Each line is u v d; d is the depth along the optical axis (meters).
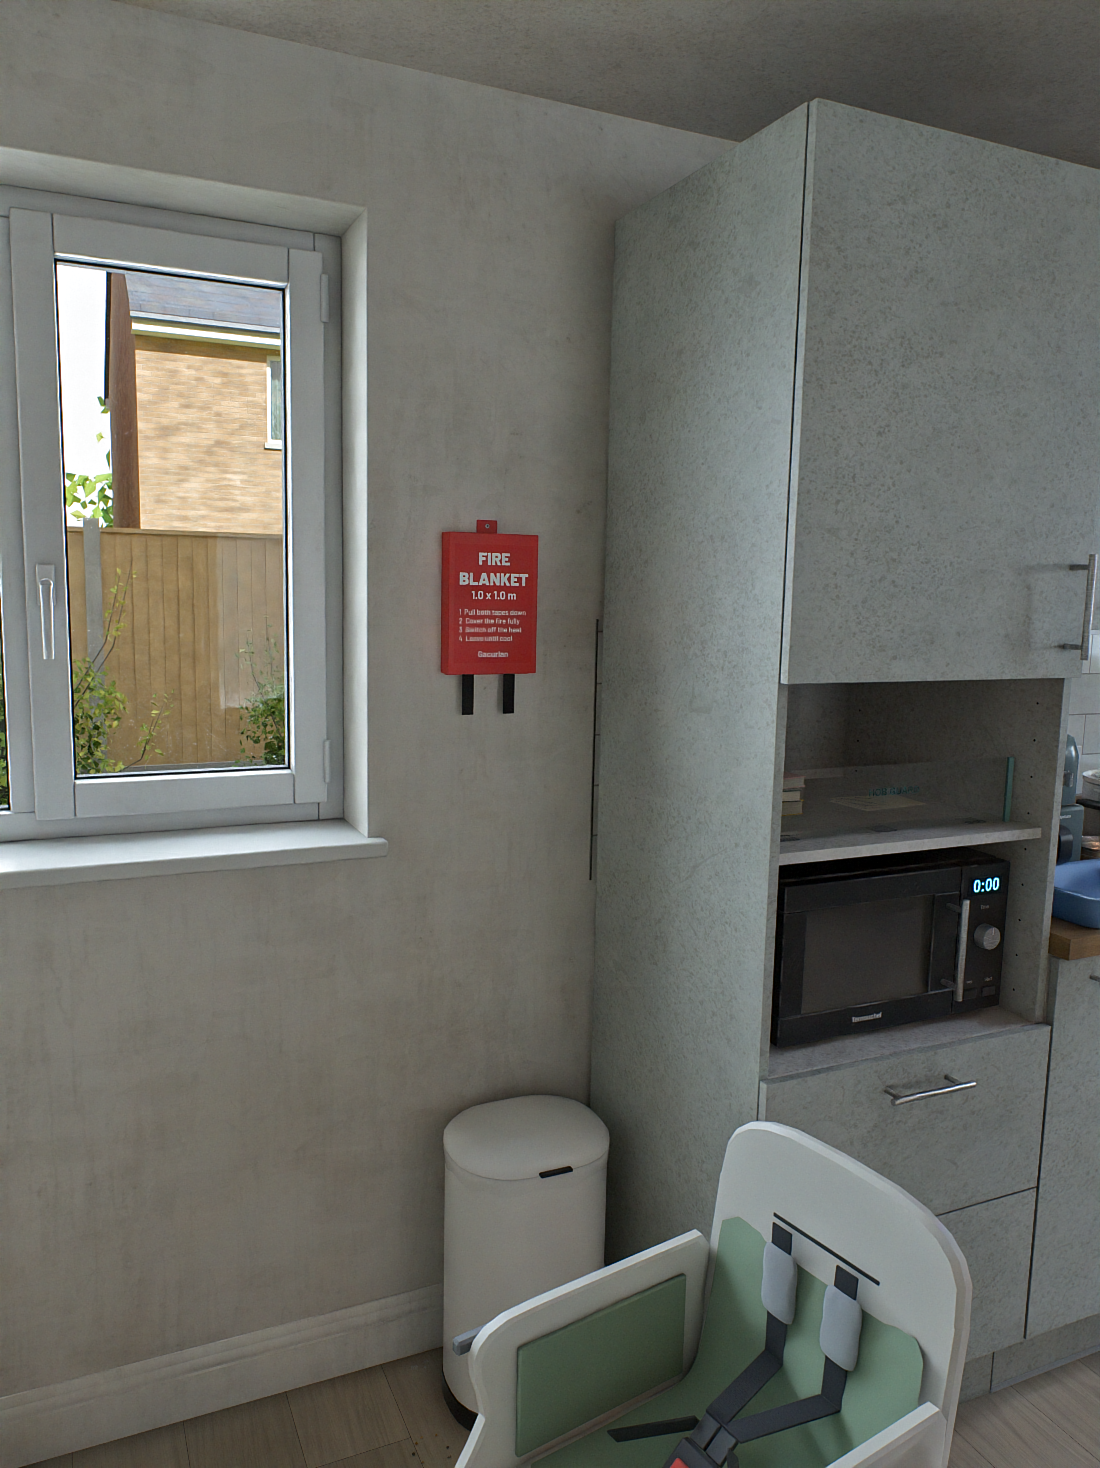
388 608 1.905
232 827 2.002
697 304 1.723
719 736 1.711
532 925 2.107
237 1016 1.889
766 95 1.869
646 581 1.904
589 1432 1.199
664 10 1.600
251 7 1.618
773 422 1.554
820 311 1.489
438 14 1.626
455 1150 1.895
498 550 1.931
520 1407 1.134
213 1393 1.946
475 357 1.910
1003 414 1.651
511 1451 1.144
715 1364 1.250
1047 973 1.888
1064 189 1.642
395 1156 2.051
